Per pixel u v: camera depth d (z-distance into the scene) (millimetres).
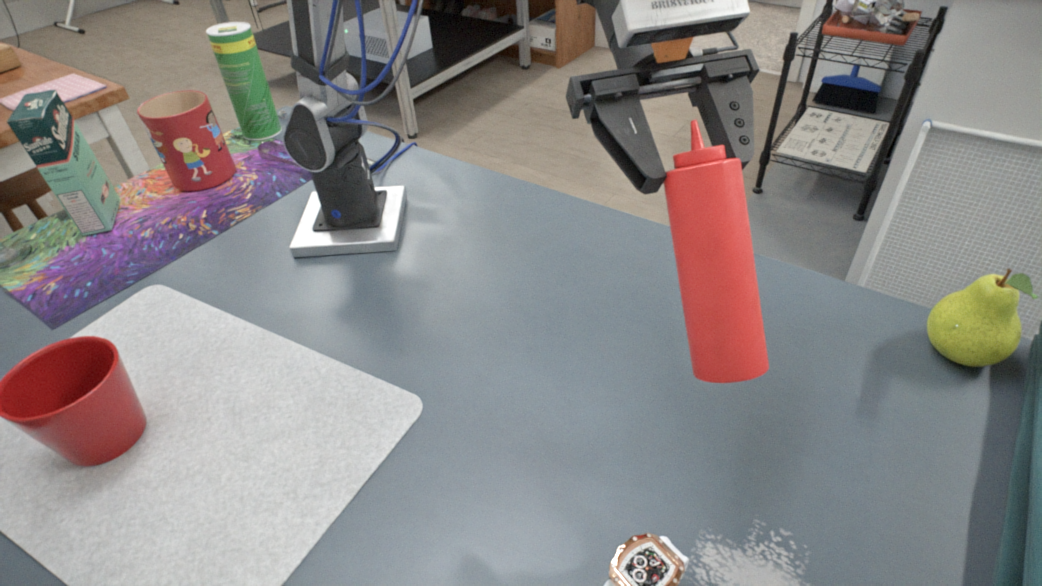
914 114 1524
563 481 531
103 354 571
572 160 2554
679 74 467
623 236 797
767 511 501
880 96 2870
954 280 1701
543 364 635
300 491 533
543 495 522
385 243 787
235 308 726
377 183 930
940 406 571
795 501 506
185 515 521
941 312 594
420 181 928
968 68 1407
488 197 884
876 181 2030
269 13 4359
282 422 591
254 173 970
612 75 458
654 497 515
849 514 496
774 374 610
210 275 777
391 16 2419
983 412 564
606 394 601
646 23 407
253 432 584
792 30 3588
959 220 1565
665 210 2242
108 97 1401
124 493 540
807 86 2418
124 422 556
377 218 817
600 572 470
